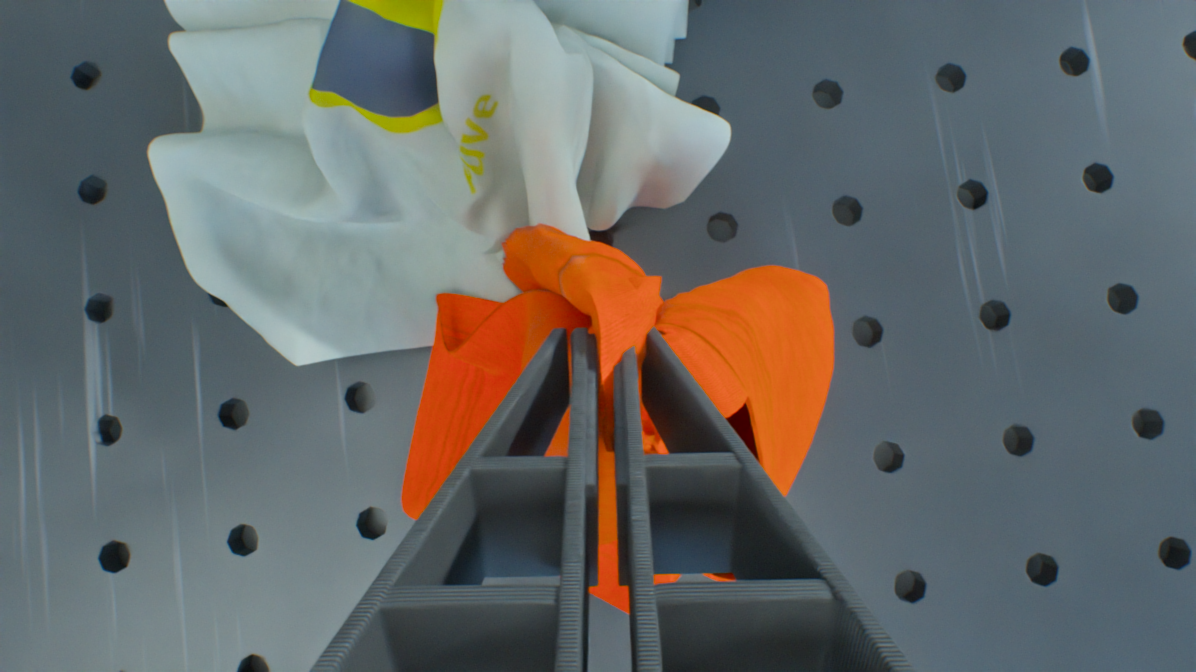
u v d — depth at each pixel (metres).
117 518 0.313
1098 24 0.328
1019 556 0.306
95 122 0.331
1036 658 0.301
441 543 0.070
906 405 0.313
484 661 0.064
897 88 0.327
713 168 0.325
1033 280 0.317
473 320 0.309
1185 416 0.310
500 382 0.310
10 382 0.320
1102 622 0.302
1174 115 0.324
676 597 0.060
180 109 0.331
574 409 0.083
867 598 0.305
